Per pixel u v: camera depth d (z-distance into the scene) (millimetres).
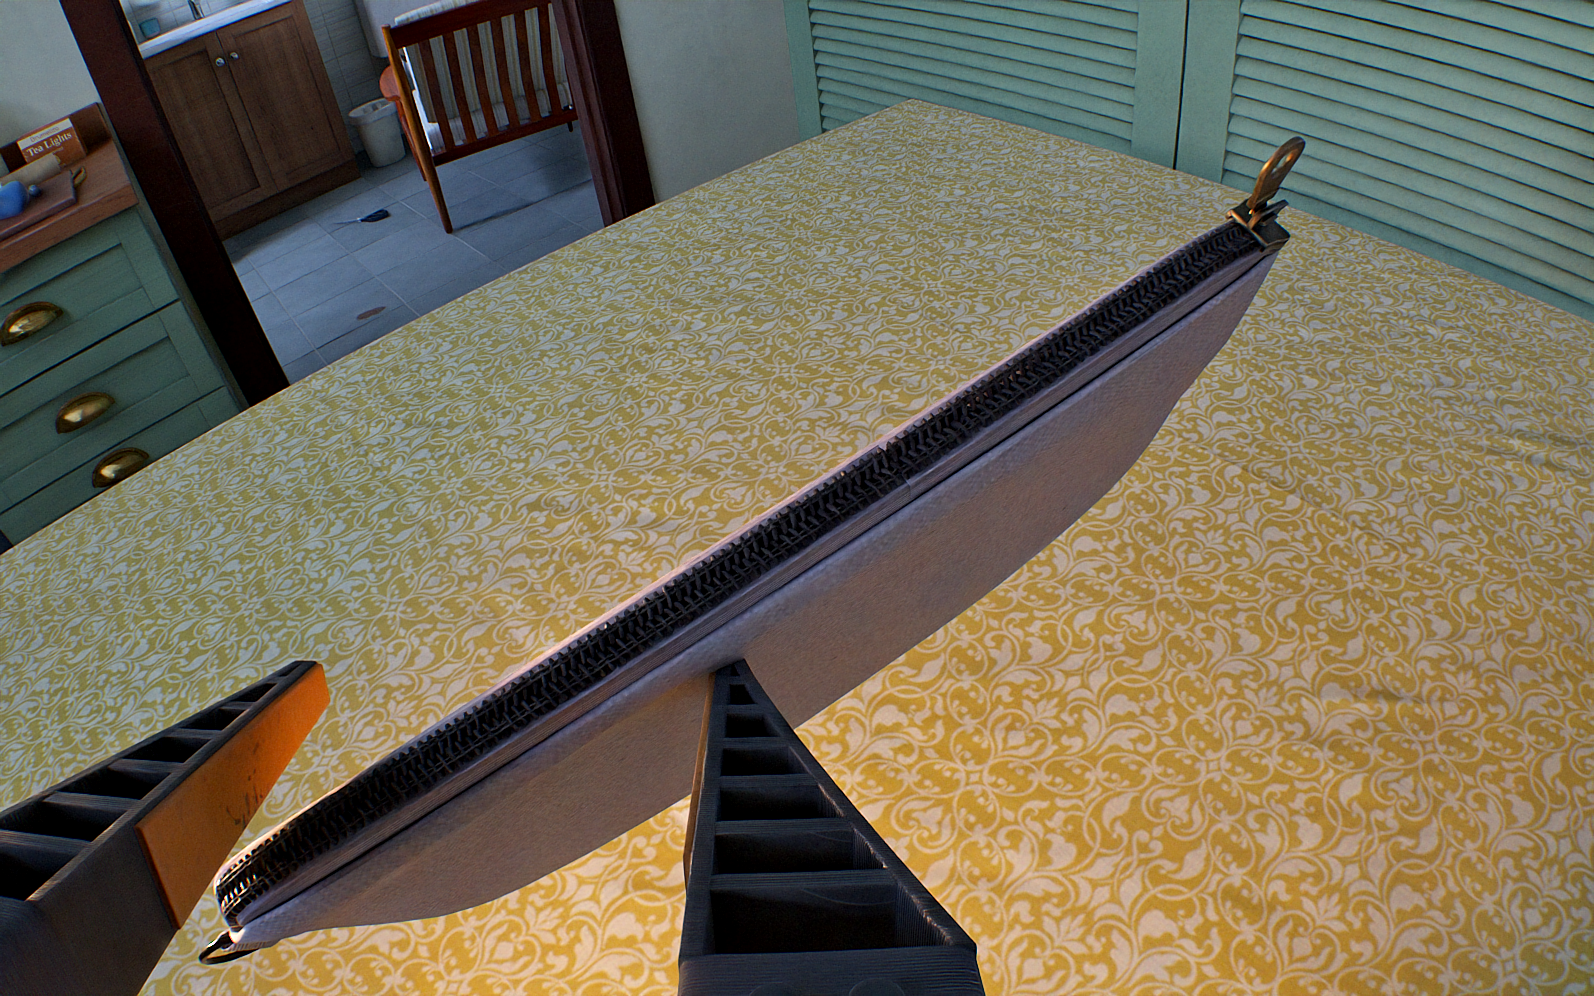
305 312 2755
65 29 1279
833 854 92
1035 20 1225
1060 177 990
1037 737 478
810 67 1641
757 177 1077
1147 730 471
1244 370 691
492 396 791
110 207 1114
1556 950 336
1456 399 634
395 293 2746
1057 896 411
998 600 553
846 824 92
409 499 698
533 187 3241
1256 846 411
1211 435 639
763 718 119
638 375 784
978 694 504
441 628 591
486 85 2863
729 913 82
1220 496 592
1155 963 378
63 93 1327
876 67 1524
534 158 3486
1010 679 509
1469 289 747
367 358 877
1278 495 585
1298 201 1060
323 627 604
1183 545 565
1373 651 482
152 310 1242
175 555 685
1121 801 442
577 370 803
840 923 83
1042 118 1320
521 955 419
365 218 3252
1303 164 1027
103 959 79
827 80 1643
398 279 2819
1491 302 728
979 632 536
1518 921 352
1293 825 415
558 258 980
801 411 717
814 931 83
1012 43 1287
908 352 760
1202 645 506
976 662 521
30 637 631
